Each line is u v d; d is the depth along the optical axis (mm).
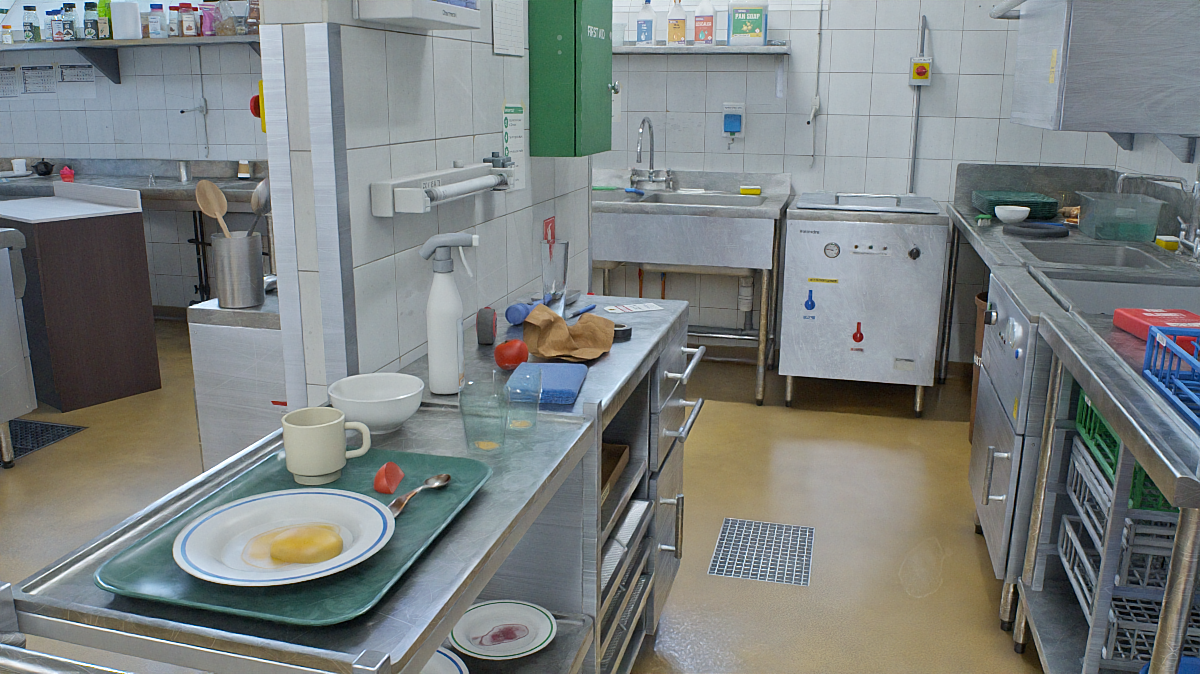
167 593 921
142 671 2288
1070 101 2142
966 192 4455
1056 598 2272
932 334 4032
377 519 1042
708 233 4150
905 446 3828
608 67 2620
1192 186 3314
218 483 1194
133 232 4275
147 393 4430
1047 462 2252
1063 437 2204
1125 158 4166
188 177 5225
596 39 2479
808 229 4057
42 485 3372
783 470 3581
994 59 4338
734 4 4383
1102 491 1936
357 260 1622
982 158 4456
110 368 4287
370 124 1631
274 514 1071
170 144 5552
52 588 931
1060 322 2163
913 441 3884
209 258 5673
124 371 4343
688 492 3381
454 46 1949
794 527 3121
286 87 1513
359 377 1441
